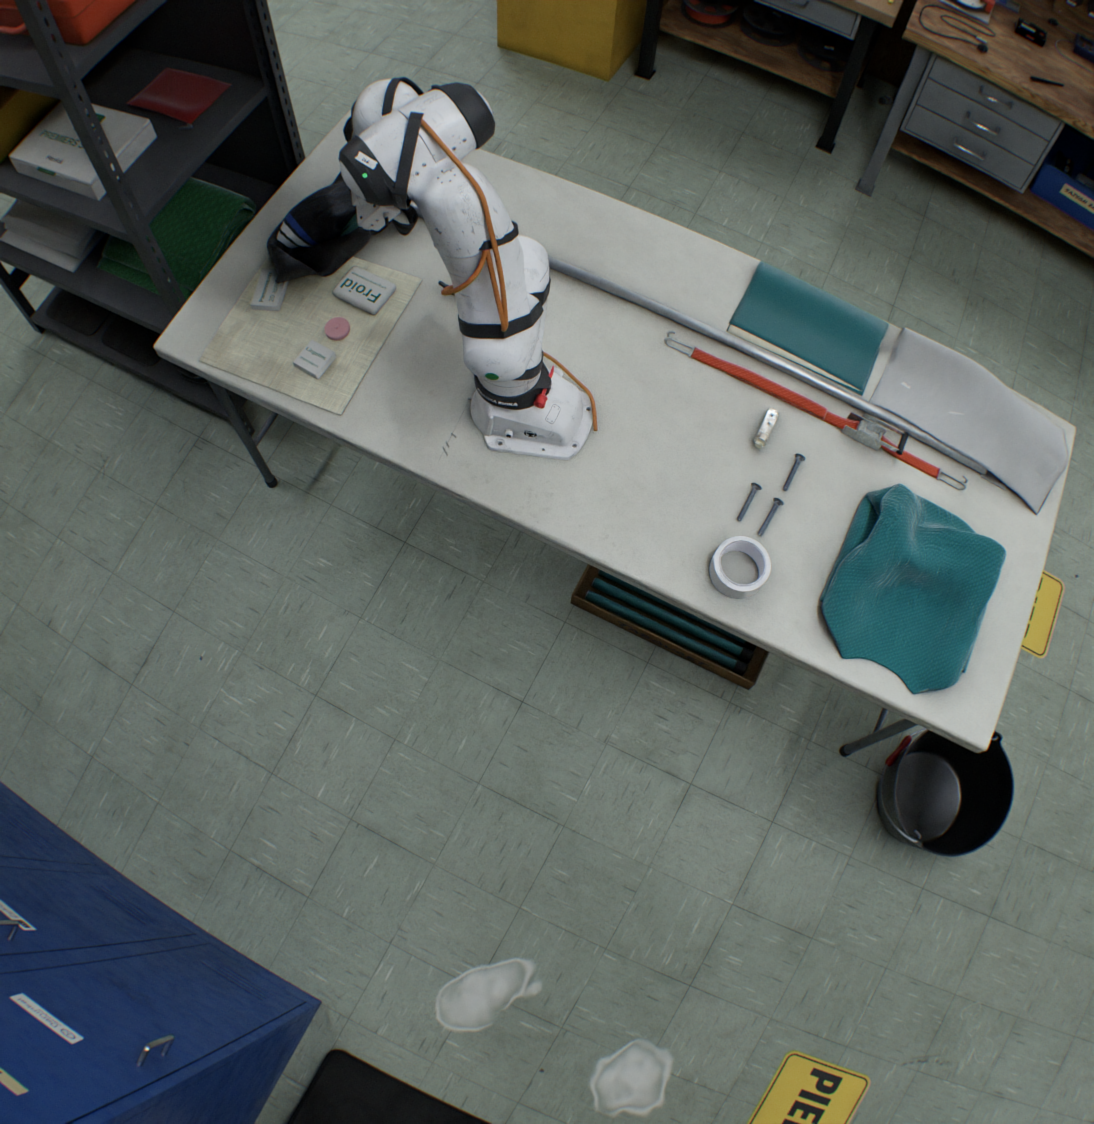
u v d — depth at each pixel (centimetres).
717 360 178.3
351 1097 194.7
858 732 229.0
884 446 172.6
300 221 178.1
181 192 208.5
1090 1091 192.9
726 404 175.5
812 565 165.1
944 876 216.2
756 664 234.0
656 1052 201.3
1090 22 225.3
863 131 300.0
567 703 230.4
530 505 167.6
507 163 194.7
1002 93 219.6
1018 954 208.4
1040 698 232.4
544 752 226.2
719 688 232.4
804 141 296.3
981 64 212.2
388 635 234.9
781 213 283.8
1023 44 217.9
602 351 178.6
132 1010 124.7
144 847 214.2
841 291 274.1
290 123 191.7
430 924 211.2
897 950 209.8
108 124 169.4
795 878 216.4
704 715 230.0
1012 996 204.4
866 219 285.0
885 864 217.5
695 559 165.0
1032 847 218.4
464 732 227.3
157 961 159.1
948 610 159.3
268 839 216.6
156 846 214.4
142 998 133.2
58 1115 76.8
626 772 224.9
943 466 172.7
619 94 300.6
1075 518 250.9
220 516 244.4
